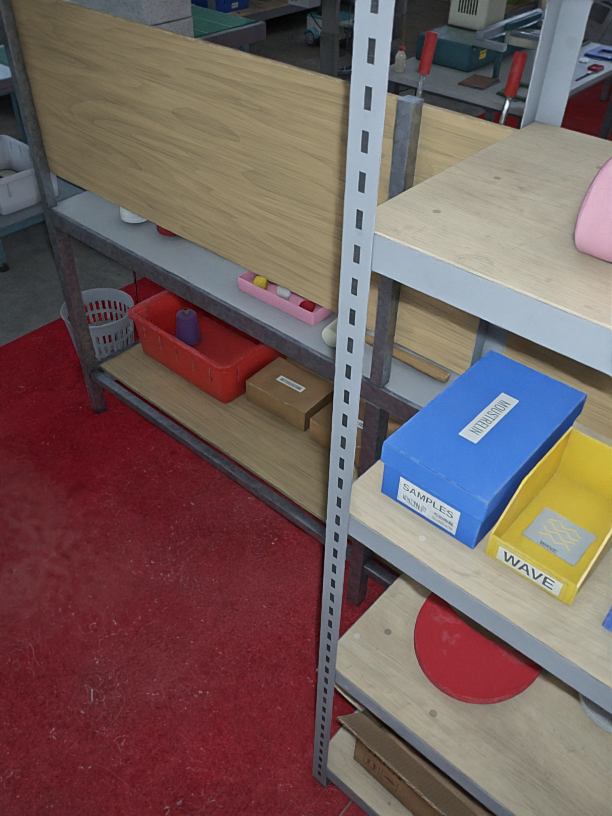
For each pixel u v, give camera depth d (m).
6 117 4.723
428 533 0.951
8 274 3.234
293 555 2.081
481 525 0.904
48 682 1.778
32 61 1.753
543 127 0.911
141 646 1.855
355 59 0.607
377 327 1.358
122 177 1.741
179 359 2.319
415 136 1.115
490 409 0.991
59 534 2.126
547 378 1.045
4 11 1.688
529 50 3.251
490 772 1.129
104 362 2.457
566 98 0.893
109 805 1.567
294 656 1.840
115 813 1.555
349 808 1.570
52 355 2.783
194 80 1.403
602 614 0.862
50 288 3.151
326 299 1.462
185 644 1.861
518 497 0.916
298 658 1.836
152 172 1.648
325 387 2.225
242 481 2.055
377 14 0.572
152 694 1.758
